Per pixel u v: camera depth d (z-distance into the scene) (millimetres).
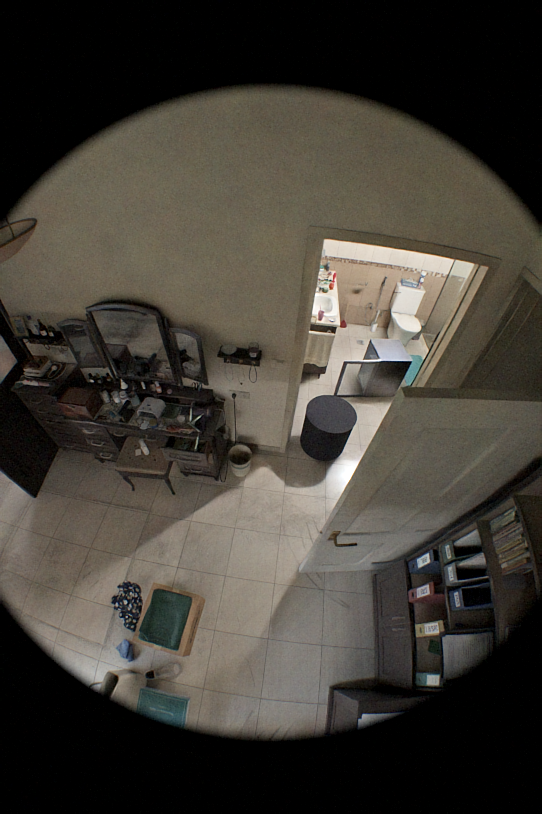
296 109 1040
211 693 1704
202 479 2801
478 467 993
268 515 2597
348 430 2644
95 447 2587
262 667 1837
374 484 1063
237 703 1670
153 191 1367
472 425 795
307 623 2042
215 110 1066
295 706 1670
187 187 1343
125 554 2297
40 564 2160
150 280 1765
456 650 1126
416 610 1582
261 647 1924
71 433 2560
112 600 1952
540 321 1586
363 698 1363
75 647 1788
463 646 1134
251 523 2542
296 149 1173
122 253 1642
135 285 1801
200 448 2349
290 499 2709
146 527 2463
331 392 3687
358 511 1267
